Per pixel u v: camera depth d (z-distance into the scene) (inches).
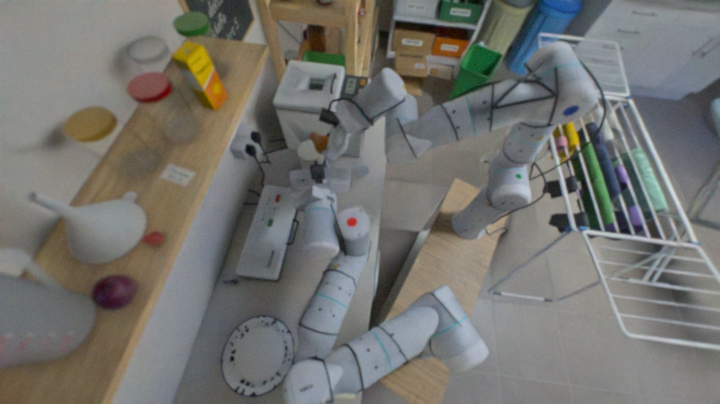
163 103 23.31
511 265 79.70
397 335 25.68
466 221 46.21
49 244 17.44
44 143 17.04
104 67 20.07
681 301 76.96
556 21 98.19
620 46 97.60
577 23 100.81
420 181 91.68
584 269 80.06
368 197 47.29
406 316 27.35
